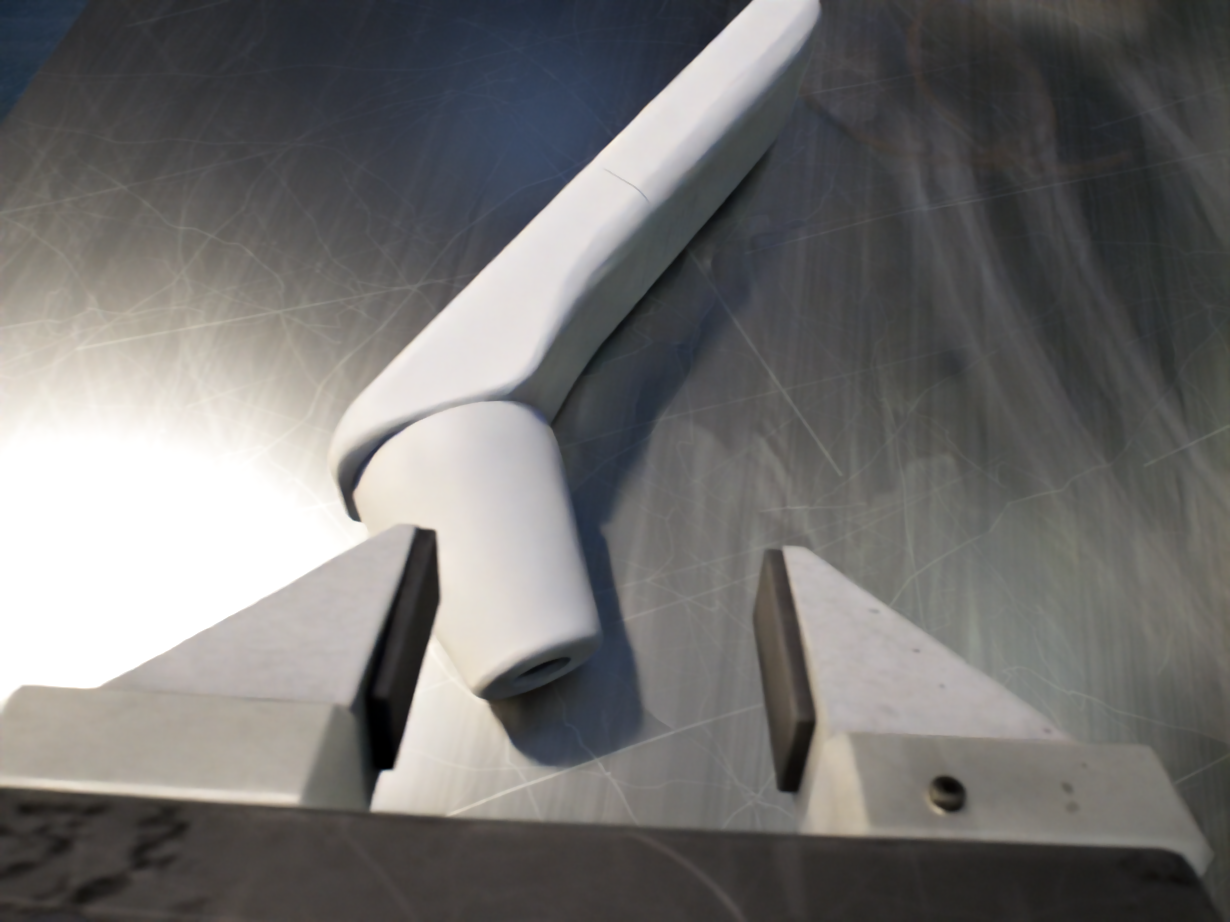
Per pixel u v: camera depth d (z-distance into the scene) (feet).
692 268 0.706
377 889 0.167
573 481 0.612
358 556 0.315
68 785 0.216
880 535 0.621
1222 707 0.594
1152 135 0.848
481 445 0.483
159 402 0.601
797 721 0.272
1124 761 0.243
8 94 4.500
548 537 0.483
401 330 0.649
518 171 0.730
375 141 0.726
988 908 0.171
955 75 0.851
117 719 0.233
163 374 0.611
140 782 0.218
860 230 0.746
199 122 0.714
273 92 0.738
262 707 0.240
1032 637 0.600
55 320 0.619
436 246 0.686
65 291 0.630
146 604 0.540
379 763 0.284
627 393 0.648
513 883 0.169
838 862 0.177
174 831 0.173
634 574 0.587
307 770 0.224
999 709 0.268
